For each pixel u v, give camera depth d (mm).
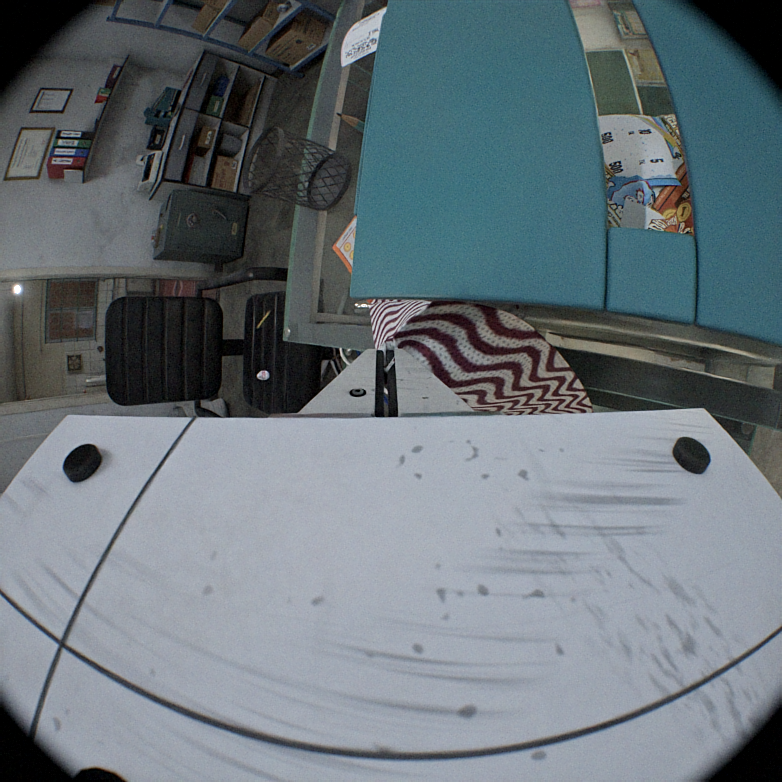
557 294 59
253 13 1167
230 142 2042
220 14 932
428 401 70
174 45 1267
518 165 59
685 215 107
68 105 1065
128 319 1097
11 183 987
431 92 68
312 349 1131
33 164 1075
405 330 98
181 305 1242
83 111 1201
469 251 70
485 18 52
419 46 67
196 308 1289
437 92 67
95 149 1448
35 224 1292
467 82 61
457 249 72
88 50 847
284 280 997
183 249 1976
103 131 1428
